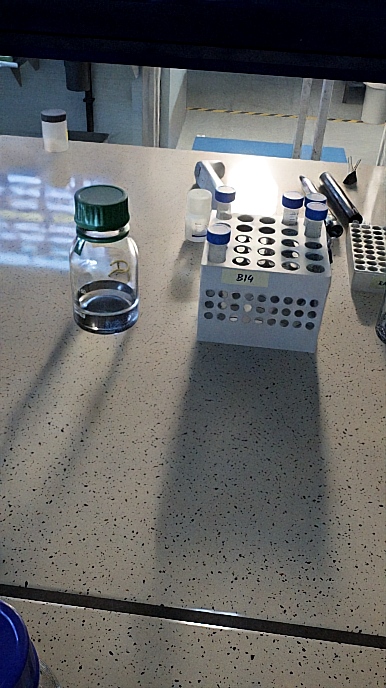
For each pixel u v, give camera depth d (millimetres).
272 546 450
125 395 573
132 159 1049
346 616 409
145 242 814
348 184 998
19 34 240
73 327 656
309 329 621
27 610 403
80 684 368
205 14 206
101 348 629
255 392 584
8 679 233
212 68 235
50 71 2889
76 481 490
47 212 874
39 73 2901
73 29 225
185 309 692
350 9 192
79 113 2989
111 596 414
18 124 3058
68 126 3033
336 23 204
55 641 388
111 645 387
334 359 630
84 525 458
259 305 611
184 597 415
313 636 397
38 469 499
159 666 378
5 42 238
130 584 421
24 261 762
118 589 418
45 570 427
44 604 407
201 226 805
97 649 385
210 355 627
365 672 380
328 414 564
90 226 580
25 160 1027
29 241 804
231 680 373
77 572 427
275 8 195
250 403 572
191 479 497
